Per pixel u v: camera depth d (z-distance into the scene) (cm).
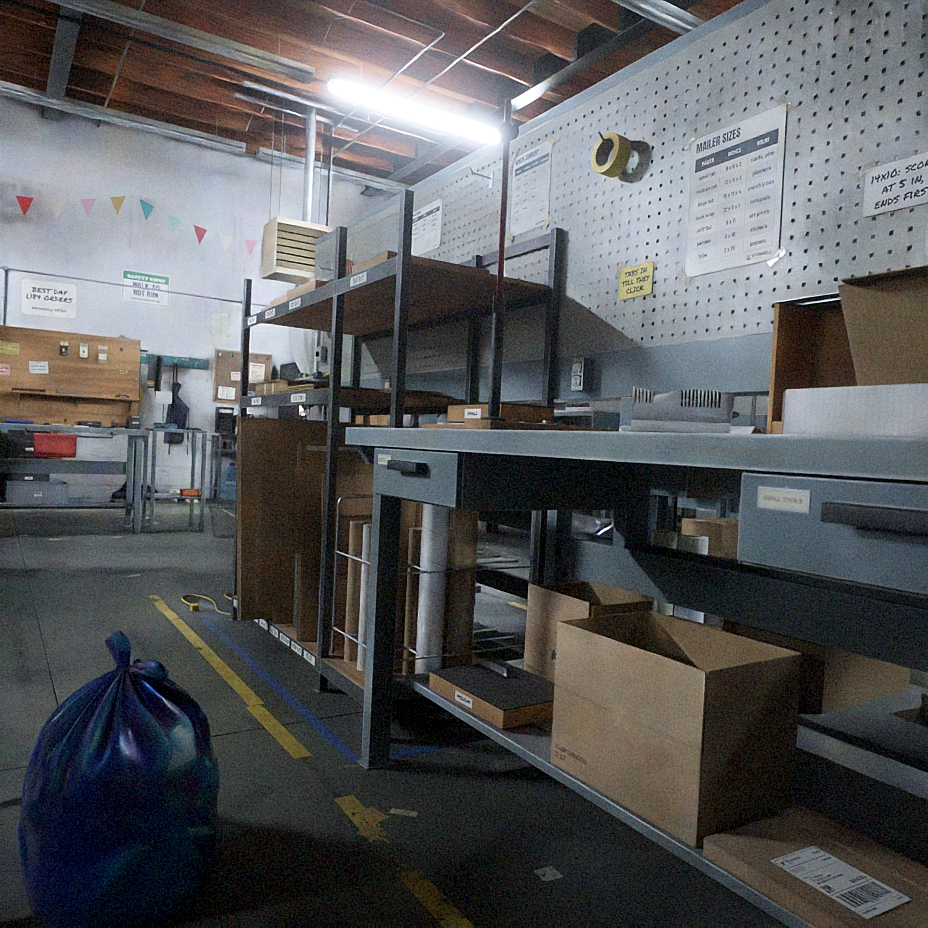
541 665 197.4
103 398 645.9
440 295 261.4
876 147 156.9
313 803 178.4
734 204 186.2
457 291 253.2
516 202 264.6
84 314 902.2
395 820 172.3
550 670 194.0
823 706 184.6
